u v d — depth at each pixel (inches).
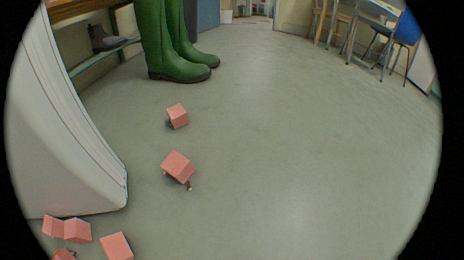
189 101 17.59
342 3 45.46
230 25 80.18
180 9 19.38
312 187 9.43
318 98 18.38
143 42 18.27
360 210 7.13
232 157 11.85
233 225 7.94
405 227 4.24
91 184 5.12
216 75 22.73
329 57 37.49
